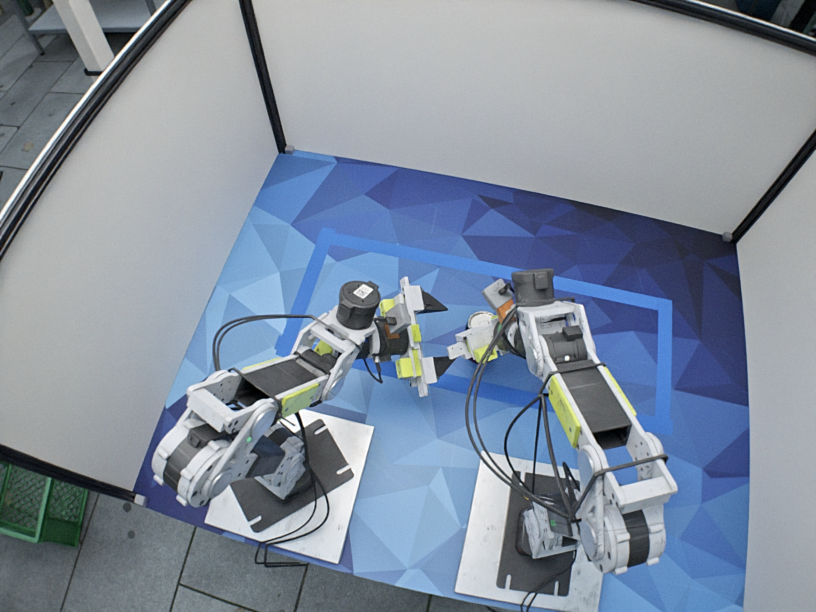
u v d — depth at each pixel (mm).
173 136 824
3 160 2367
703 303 1091
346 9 903
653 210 1180
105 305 739
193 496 519
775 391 889
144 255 820
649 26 786
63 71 2724
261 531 851
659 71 858
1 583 1406
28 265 562
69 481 671
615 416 542
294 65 1049
